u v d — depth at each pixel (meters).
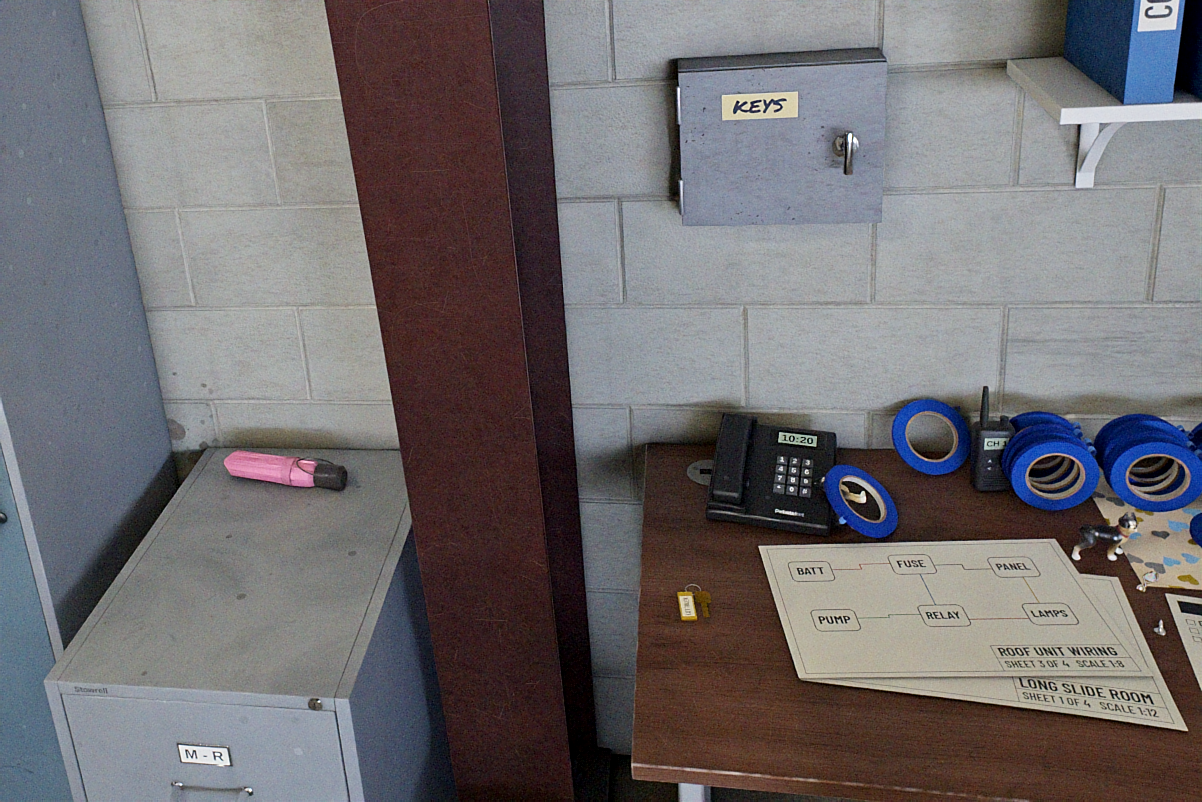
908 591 1.665
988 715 1.451
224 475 2.176
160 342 2.217
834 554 1.754
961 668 1.517
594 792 2.255
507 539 1.698
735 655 1.580
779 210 1.800
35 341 1.837
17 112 1.806
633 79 1.868
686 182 1.812
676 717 1.488
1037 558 1.709
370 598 1.805
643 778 1.430
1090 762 1.378
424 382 1.598
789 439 1.940
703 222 1.830
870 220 1.779
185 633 1.772
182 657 1.723
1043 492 1.832
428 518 1.708
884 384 1.968
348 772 1.657
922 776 1.375
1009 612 1.609
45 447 1.859
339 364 2.160
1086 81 1.599
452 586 1.760
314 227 2.069
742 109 1.753
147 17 1.988
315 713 1.630
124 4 1.988
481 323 1.537
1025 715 1.446
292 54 1.962
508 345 1.545
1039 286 1.861
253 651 1.719
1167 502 1.777
